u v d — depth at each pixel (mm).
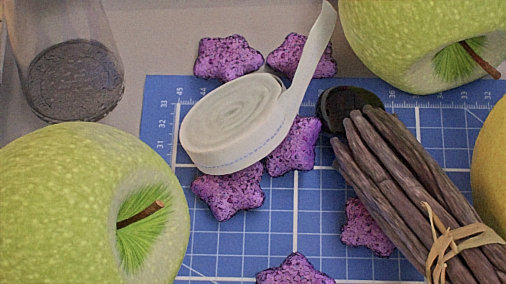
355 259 414
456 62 435
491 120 386
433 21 398
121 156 362
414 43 404
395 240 383
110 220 352
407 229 373
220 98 436
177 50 473
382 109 426
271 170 428
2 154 368
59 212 344
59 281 344
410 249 371
